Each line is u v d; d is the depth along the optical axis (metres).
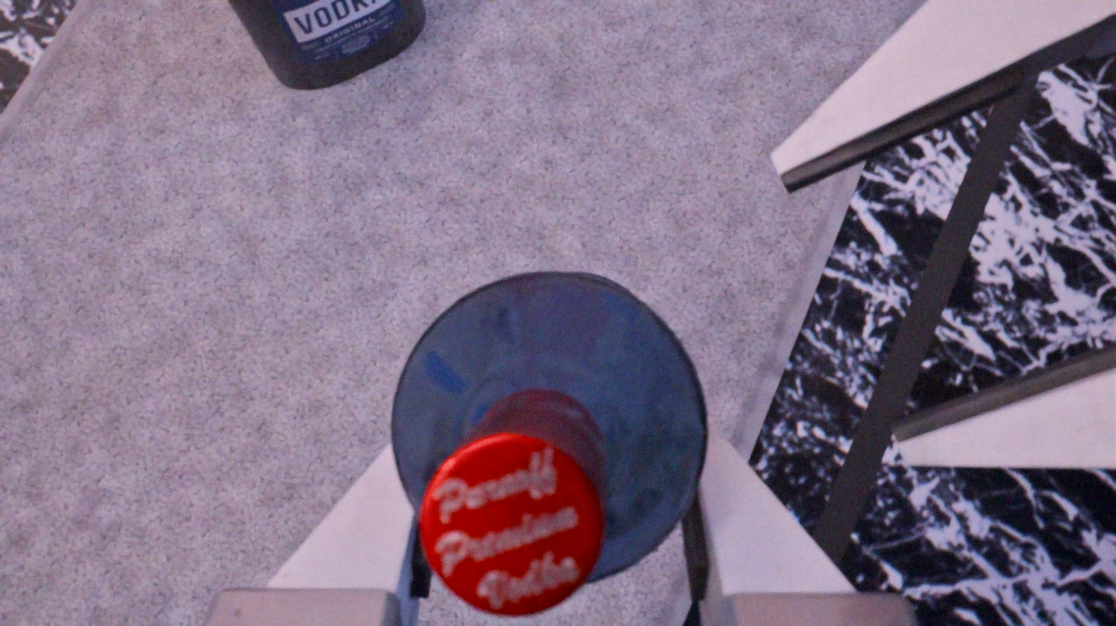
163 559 0.327
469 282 0.348
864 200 0.360
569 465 0.073
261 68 0.367
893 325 0.349
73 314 0.346
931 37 0.119
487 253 0.351
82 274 0.349
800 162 0.126
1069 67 0.372
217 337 0.344
